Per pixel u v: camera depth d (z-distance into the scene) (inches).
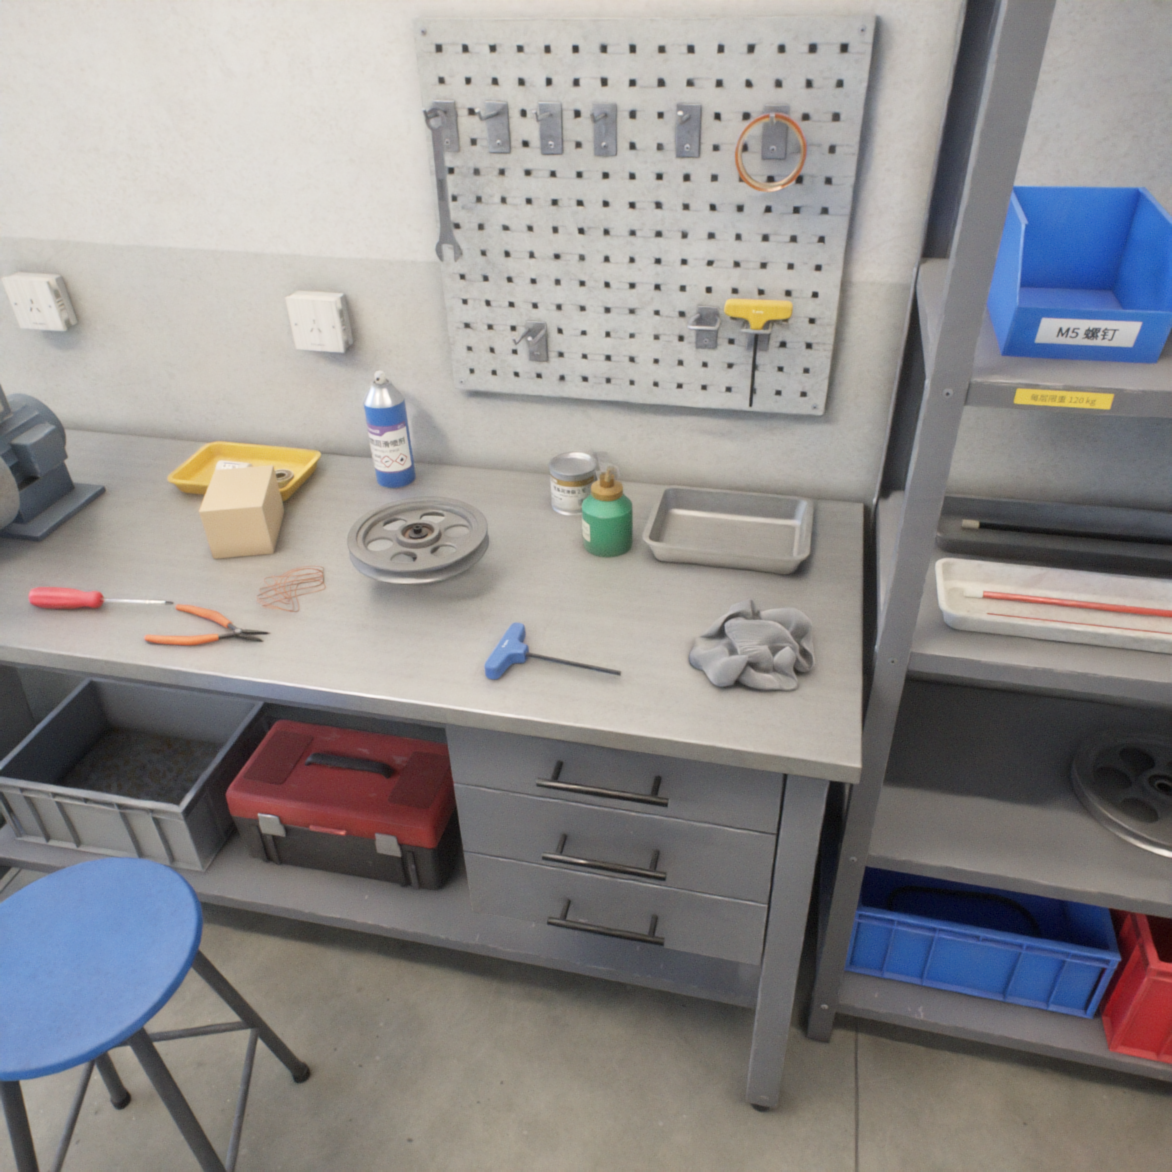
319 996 71.47
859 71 48.21
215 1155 51.94
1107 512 55.54
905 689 67.81
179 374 68.65
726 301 54.78
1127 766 60.55
